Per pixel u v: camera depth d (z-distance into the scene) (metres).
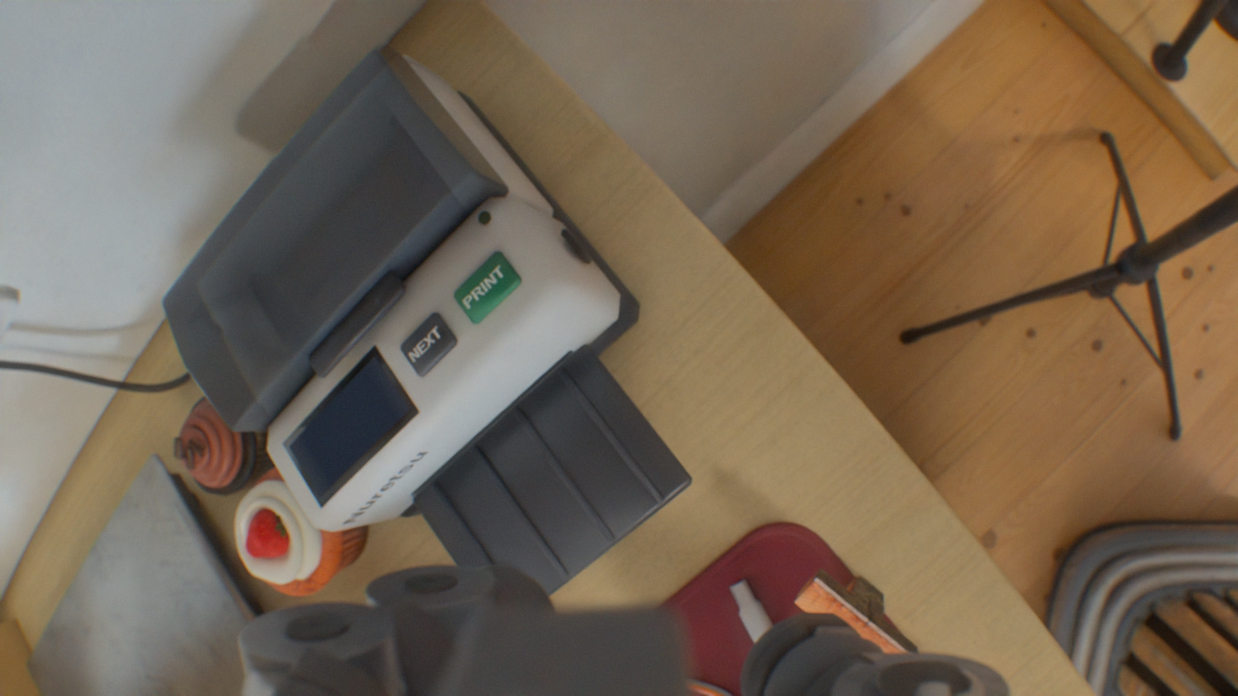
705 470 0.430
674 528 0.434
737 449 0.425
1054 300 1.165
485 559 0.414
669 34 0.734
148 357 0.557
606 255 0.450
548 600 0.138
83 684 0.531
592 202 0.453
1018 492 1.173
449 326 0.360
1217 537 0.950
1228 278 1.068
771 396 0.421
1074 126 1.156
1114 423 1.128
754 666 0.140
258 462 0.488
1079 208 1.153
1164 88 1.009
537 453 0.409
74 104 0.356
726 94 0.923
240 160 0.494
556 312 0.350
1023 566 1.165
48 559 0.600
